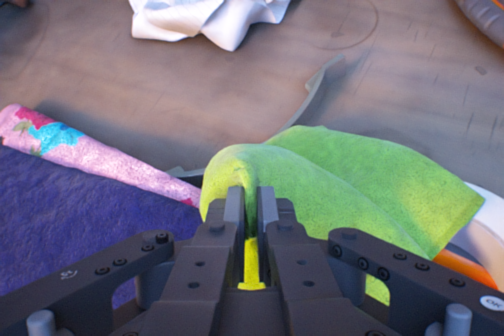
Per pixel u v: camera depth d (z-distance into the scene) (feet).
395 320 0.366
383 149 0.769
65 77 1.313
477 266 0.766
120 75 1.273
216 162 0.748
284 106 1.102
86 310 0.343
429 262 0.372
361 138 0.825
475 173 0.918
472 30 1.107
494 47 1.068
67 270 0.361
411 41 1.128
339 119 1.051
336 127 1.041
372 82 1.087
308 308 0.268
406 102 1.038
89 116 1.214
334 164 0.834
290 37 1.219
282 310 0.304
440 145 0.965
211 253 0.352
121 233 0.879
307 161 0.697
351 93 1.082
